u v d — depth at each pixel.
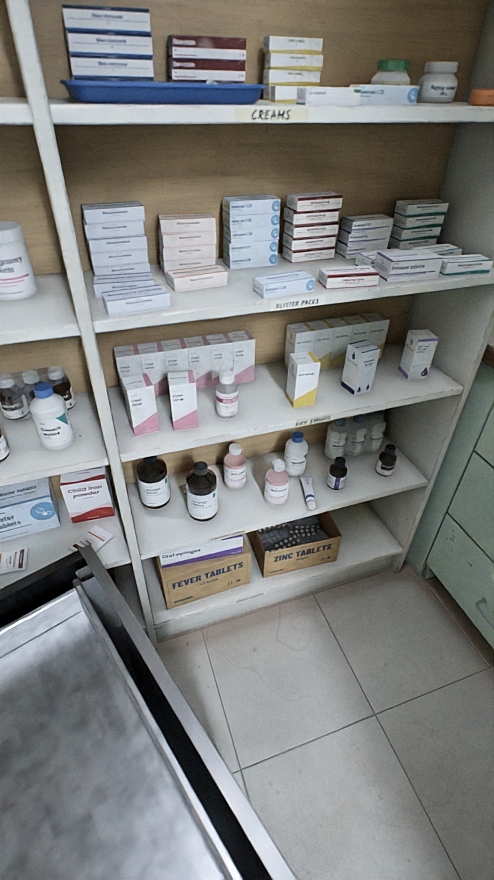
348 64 0.881
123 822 0.681
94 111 0.584
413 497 1.450
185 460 1.351
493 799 1.133
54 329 0.731
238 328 1.146
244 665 1.382
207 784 0.901
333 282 0.876
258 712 1.279
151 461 1.168
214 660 1.392
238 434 0.996
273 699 1.307
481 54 0.935
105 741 0.764
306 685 1.339
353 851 1.052
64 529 1.189
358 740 1.229
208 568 1.318
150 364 1.044
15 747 0.755
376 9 0.843
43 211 0.859
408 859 1.042
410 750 1.213
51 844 0.660
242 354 1.106
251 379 1.159
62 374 1.006
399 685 1.344
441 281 0.932
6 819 0.682
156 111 0.605
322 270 0.891
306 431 1.447
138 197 0.898
